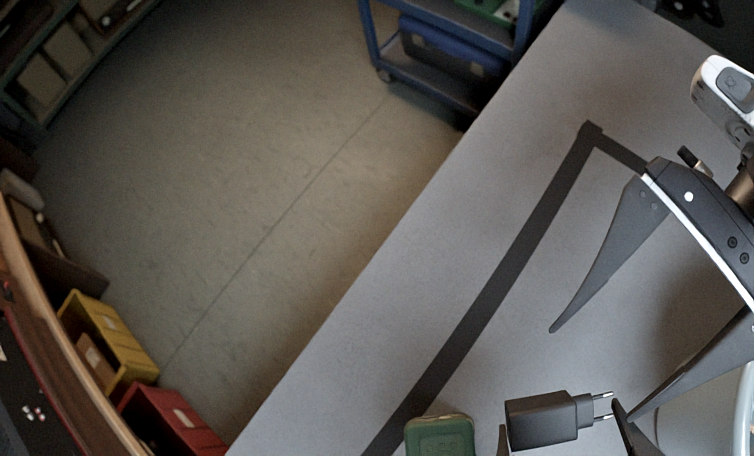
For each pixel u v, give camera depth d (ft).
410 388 1.887
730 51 5.121
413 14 3.736
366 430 1.839
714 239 0.721
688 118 2.202
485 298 1.991
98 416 2.264
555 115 2.293
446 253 2.089
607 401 1.747
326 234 4.755
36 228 4.725
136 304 4.723
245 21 6.231
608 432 1.694
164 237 4.997
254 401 4.190
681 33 2.447
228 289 4.659
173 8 6.749
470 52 4.083
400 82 5.376
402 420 1.838
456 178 2.221
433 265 2.076
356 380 1.925
